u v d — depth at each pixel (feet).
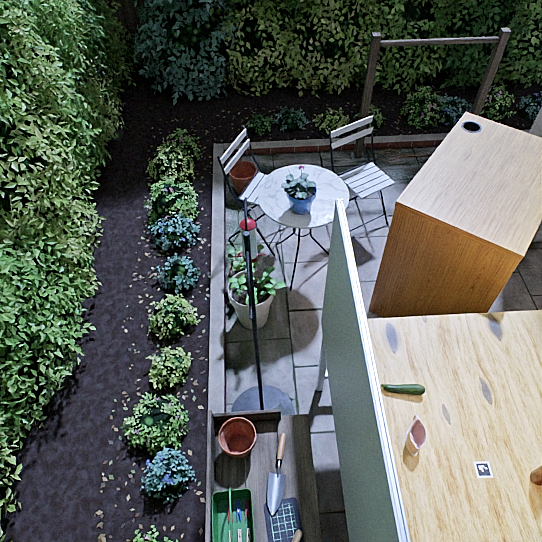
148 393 9.598
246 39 14.876
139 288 11.198
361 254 12.066
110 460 8.795
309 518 5.828
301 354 10.328
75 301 10.038
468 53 14.994
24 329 8.562
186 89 15.769
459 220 7.986
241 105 15.795
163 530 8.090
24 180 9.438
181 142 13.672
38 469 8.695
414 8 14.518
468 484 6.342
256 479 6.104
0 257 8.310
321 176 10.322
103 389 9.649
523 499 6.230
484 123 9.658
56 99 10.739
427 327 7.832
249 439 6.361
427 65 15.689
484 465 6.491
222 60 14.506
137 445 8.963
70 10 11.685
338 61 15.326
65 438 9.041
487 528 6.022
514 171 8.753
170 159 12.928
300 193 9.096
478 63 15.134
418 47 15.116
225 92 16.070
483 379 7.268
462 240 8.024
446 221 7.971
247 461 6.241
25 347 8.523
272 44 14.918
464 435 6.743
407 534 3.510
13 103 9.069
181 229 11.788
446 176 8.665
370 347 4.464
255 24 14.591
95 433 9.101
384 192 13.471
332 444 9.146
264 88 16.422
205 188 13.316
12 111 8.811
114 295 11.074
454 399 7.071
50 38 11.410
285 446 6.361
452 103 14.944
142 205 12.898
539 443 6.676
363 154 14.502
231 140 14.646
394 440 6.698
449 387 7.187
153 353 10.142
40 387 9.673
